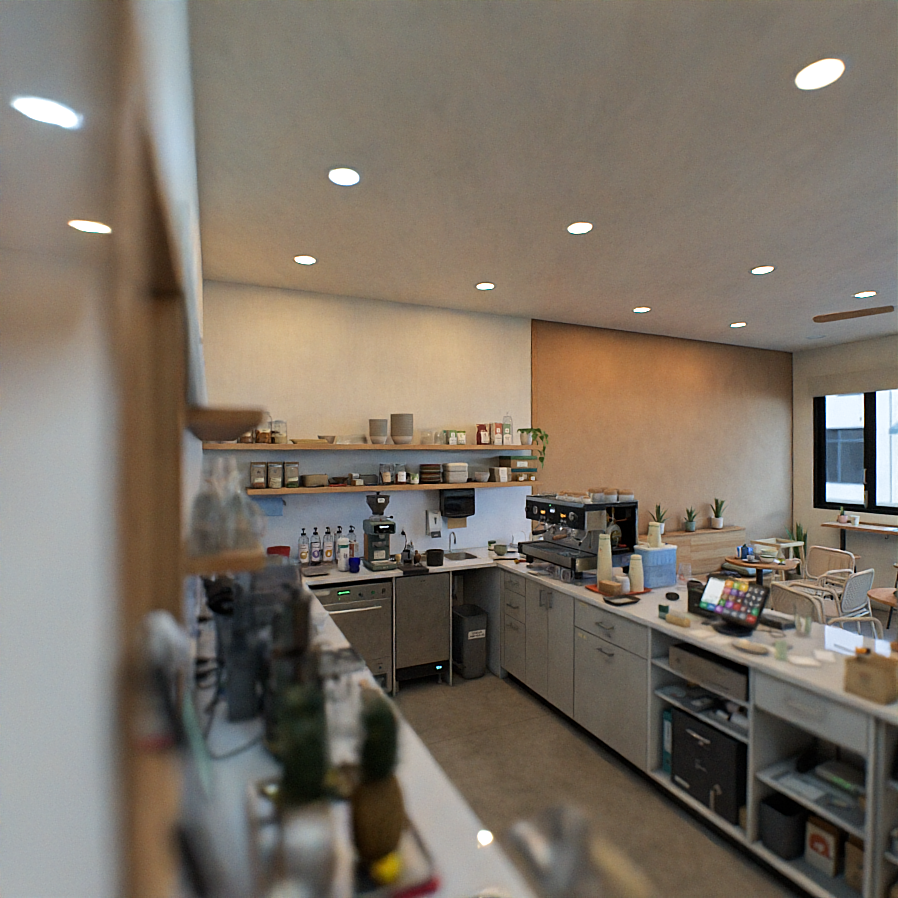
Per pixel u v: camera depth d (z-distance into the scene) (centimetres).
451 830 117.6
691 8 146.8
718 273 371.1
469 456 472.7
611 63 169.0
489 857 109.5
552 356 510.4
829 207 268.0
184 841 49.2
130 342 42.4
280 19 151.1
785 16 148.7
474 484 441.1
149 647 97.5
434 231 301.8
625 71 172.6
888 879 176.0
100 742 37.9
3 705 20.5
